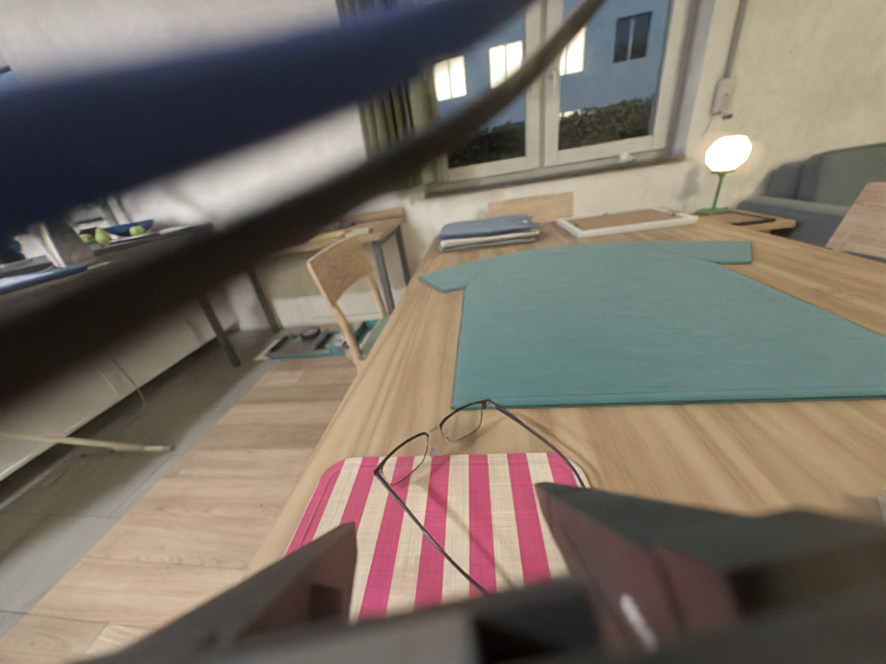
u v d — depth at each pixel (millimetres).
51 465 1573
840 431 287
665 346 431
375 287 1379
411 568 238
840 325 415
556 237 1057
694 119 1703
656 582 51
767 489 253
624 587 62
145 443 1615
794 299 489
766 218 1488
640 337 459
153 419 1794
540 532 246
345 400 439
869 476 250
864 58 1514
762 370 364
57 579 1053
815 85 1580
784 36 1512
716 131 1716
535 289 676
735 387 347
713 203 1757
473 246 1074
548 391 386
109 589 1000
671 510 67
